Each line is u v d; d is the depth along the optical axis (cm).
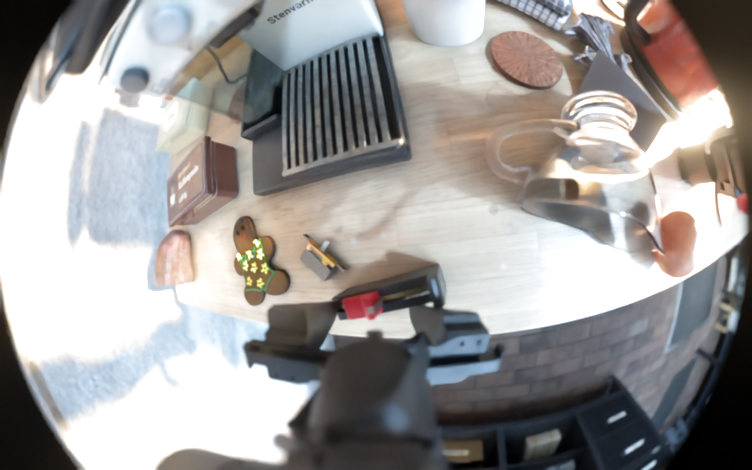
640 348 57.6
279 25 14.6
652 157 10.9
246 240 29.6
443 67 20.1
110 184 28.7
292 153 21.1
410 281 18.3
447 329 12.2
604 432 33.8
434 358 12.0
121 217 32.7
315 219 26.0
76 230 18.4
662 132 9.2
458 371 11.2
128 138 32.5
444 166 20.9
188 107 29.6
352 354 9.6
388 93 19.1
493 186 19.3
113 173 29.4
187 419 35.0
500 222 19.2
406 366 9.0
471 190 20.1
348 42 18.6
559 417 63.3
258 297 29.3
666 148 9.3
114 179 29.9
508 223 19.0
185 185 27.2
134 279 34.8
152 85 7.0
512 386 93.9
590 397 71.0
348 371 8.3
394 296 19.5
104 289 24.8
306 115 20.4
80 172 18.7
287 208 27.5
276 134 24.2
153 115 39.6
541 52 15.0
